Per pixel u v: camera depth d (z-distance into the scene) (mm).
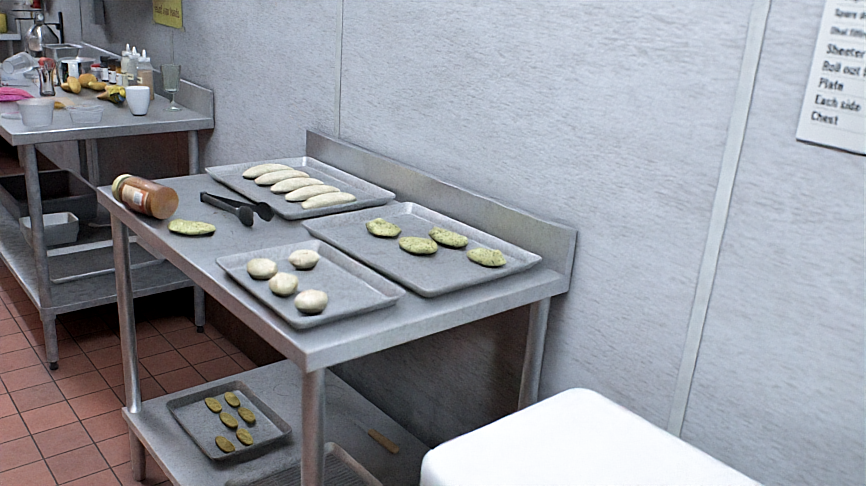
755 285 1308
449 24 1786
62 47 3823
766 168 1257
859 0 1097
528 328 1674
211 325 3231
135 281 2993
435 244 1679
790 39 1189
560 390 1713
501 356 1847
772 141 1241
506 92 1683
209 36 2779
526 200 1693
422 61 1883
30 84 3260
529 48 1609
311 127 2339
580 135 1545
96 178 4171
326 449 2058
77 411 2569
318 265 1568
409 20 1894
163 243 1645
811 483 1288
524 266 1599
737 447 1388
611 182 1506
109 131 2626
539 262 1659
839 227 1181
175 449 2029
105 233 3460
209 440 2076
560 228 1596
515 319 1787
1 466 2270
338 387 2383
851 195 1159
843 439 1233
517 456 1207
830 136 1164
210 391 2276
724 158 1309
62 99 2990
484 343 1887
